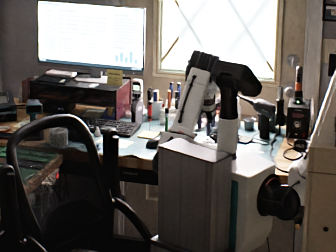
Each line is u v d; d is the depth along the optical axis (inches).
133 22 160.00
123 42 161.36
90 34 162.60
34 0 177.86
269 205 108.34
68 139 153.36
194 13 171.53
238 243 109.53
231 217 109.39
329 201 62.94
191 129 119.86
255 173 107.90
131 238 173.68
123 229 185.87
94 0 174.67
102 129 157.27
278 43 168.26
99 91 161.65
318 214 63.38
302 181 106.31
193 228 107.36
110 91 161.11
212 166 103.68
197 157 104.90
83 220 137.60
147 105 165.42
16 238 126.33
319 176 62.68
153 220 184.36
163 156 108.23
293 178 107.19
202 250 107.12
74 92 169.80
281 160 146.89
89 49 163.34
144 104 178.59
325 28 164.66
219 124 111.35
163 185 109.14
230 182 106.98
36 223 128.65
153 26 173.66
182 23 172.65
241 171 108.44
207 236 106.19
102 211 139.85
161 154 108.37
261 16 168.42
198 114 121.37
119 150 149.56
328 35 164.83
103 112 168.69
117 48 161.92
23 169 130.49
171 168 107.77
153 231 184.99
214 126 159.60
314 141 63.35
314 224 63.64
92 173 140.27
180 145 108.63
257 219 109.90
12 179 124.72
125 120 164.71
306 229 63.89
